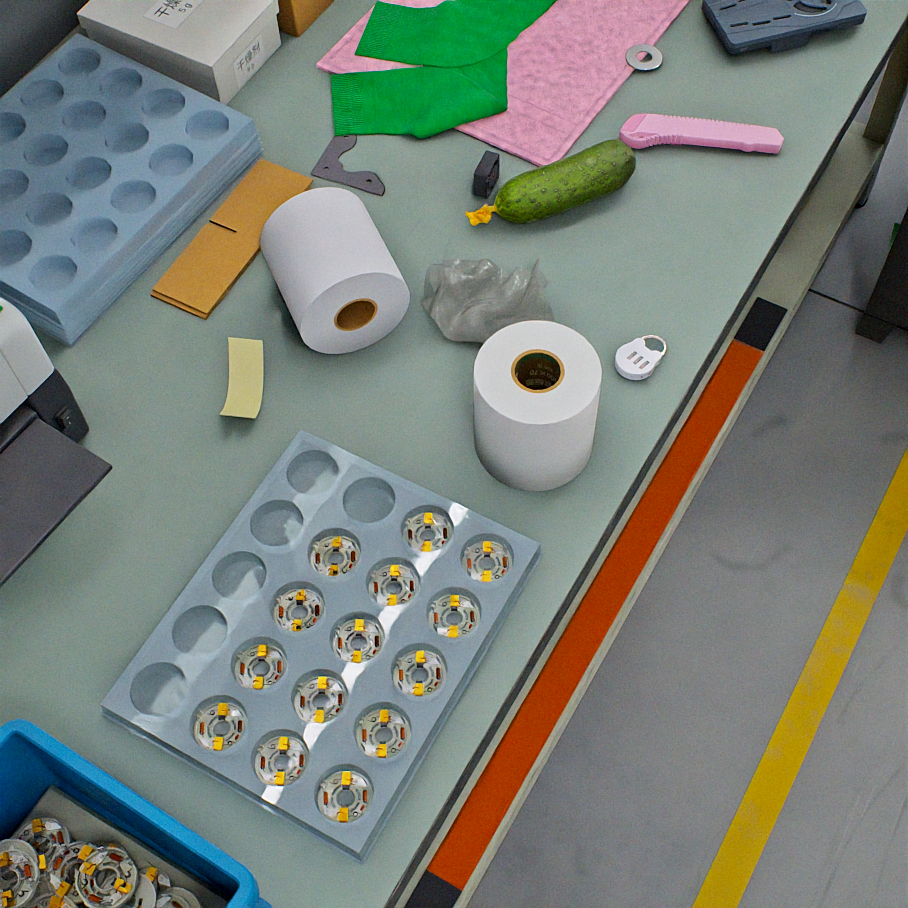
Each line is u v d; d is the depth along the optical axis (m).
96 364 1.124
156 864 0.878
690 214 1.201
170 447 1.077
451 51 1.309
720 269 1.166
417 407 1.094
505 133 1.254
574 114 1.265
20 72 1.383
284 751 0.928
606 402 1.093
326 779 0.919
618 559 1.726
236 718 0.947
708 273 1.164
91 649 0.983
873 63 1.301
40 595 1.008
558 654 1.657
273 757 0.929
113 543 1.031
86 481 0.973
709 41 1.323
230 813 0.915
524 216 1.175
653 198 1.212
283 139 1.262
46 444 0.991
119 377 1.116
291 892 0.886
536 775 1.601
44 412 1.012
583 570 1.011
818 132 1.253
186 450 1.076
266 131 1.268
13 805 0.878
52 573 1.018
